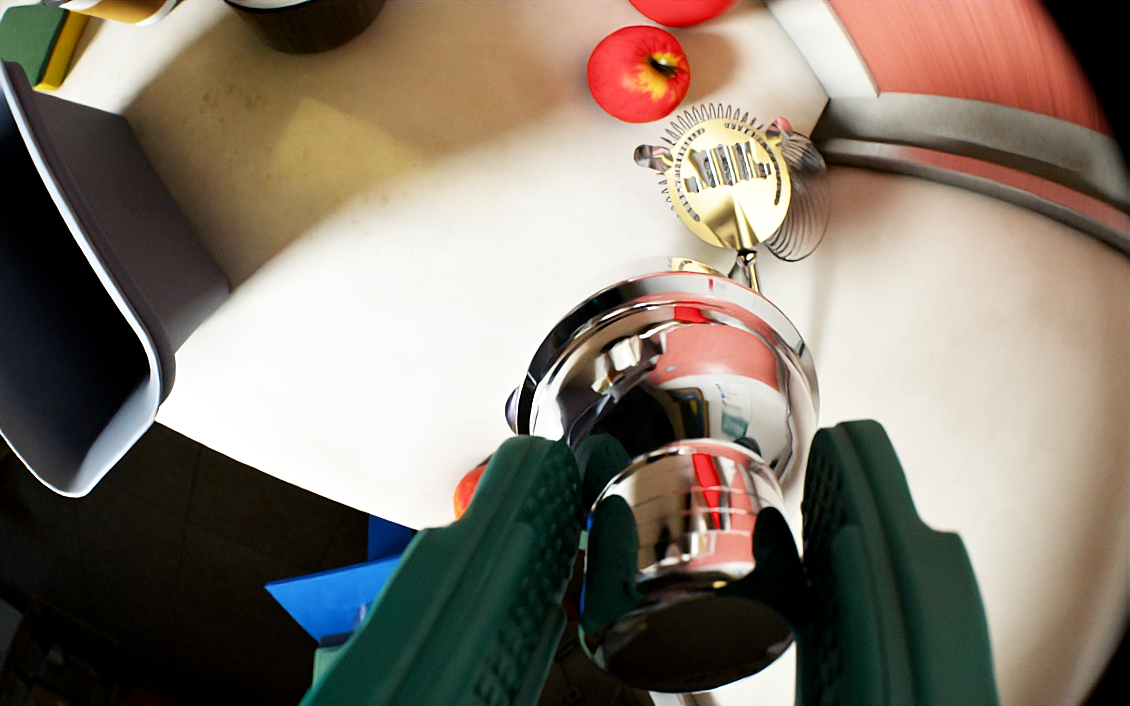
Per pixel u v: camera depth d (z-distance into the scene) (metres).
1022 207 0.085
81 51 0.120
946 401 0.140
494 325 0.293
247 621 1.702
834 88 0.218
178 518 1.342
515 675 0.053
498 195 0.250
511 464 0.065
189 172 0.197
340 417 0.302
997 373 0.109
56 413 0.143
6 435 0.112
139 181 0.162
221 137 0.192
